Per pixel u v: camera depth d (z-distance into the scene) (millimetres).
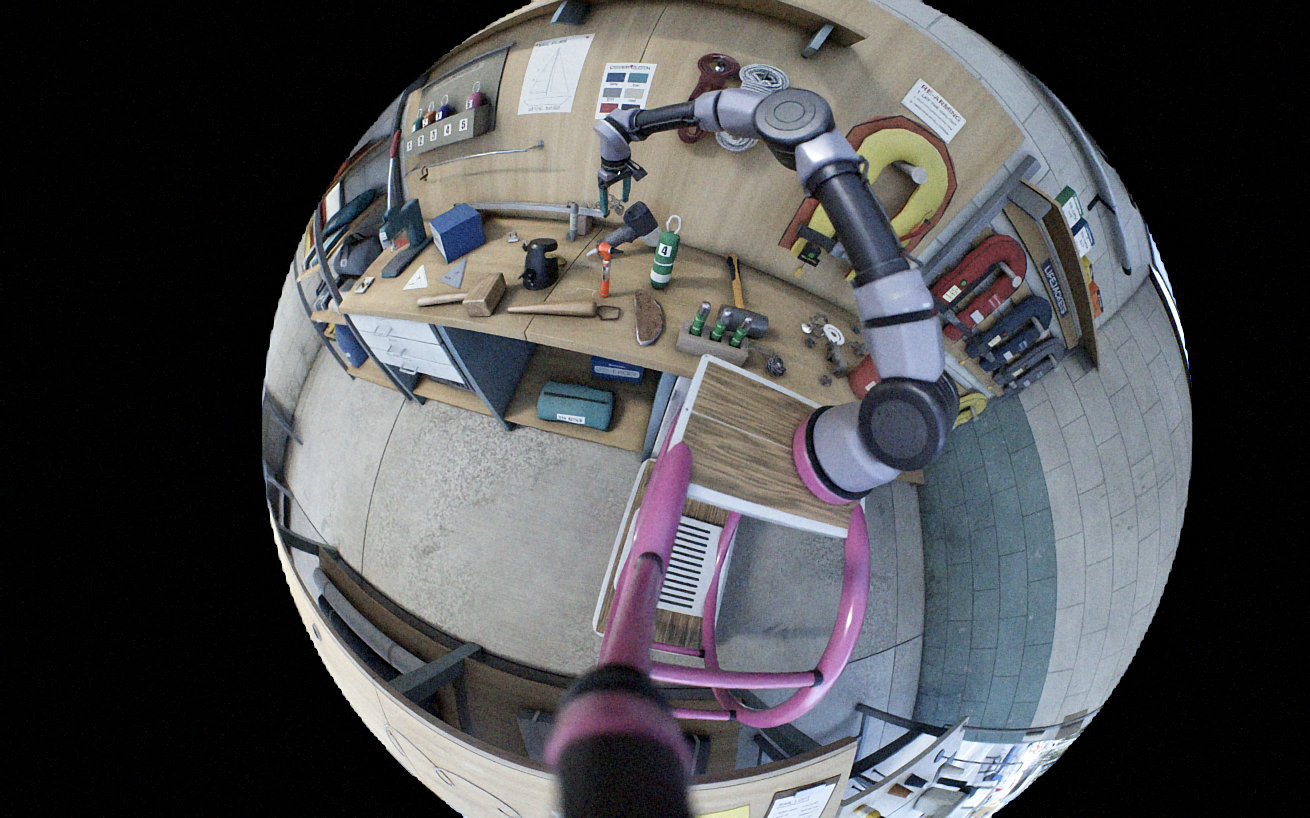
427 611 609
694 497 392
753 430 458
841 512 454
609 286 665
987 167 349
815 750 401
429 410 981
